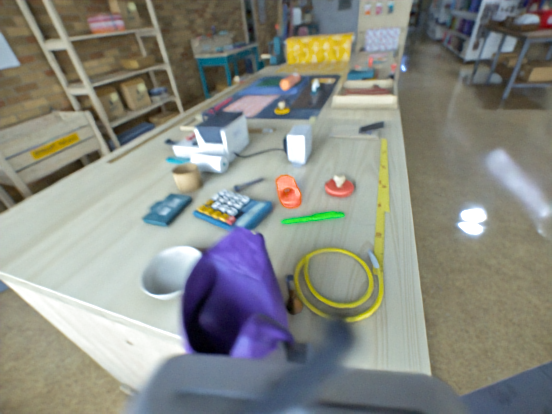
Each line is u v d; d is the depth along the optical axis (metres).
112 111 2.766
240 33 5.569
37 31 2.234
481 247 1.595
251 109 1.278
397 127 0.941
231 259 0.334
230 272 0.332
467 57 5.483
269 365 0.182
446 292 1.377
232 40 5.304
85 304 0.454
